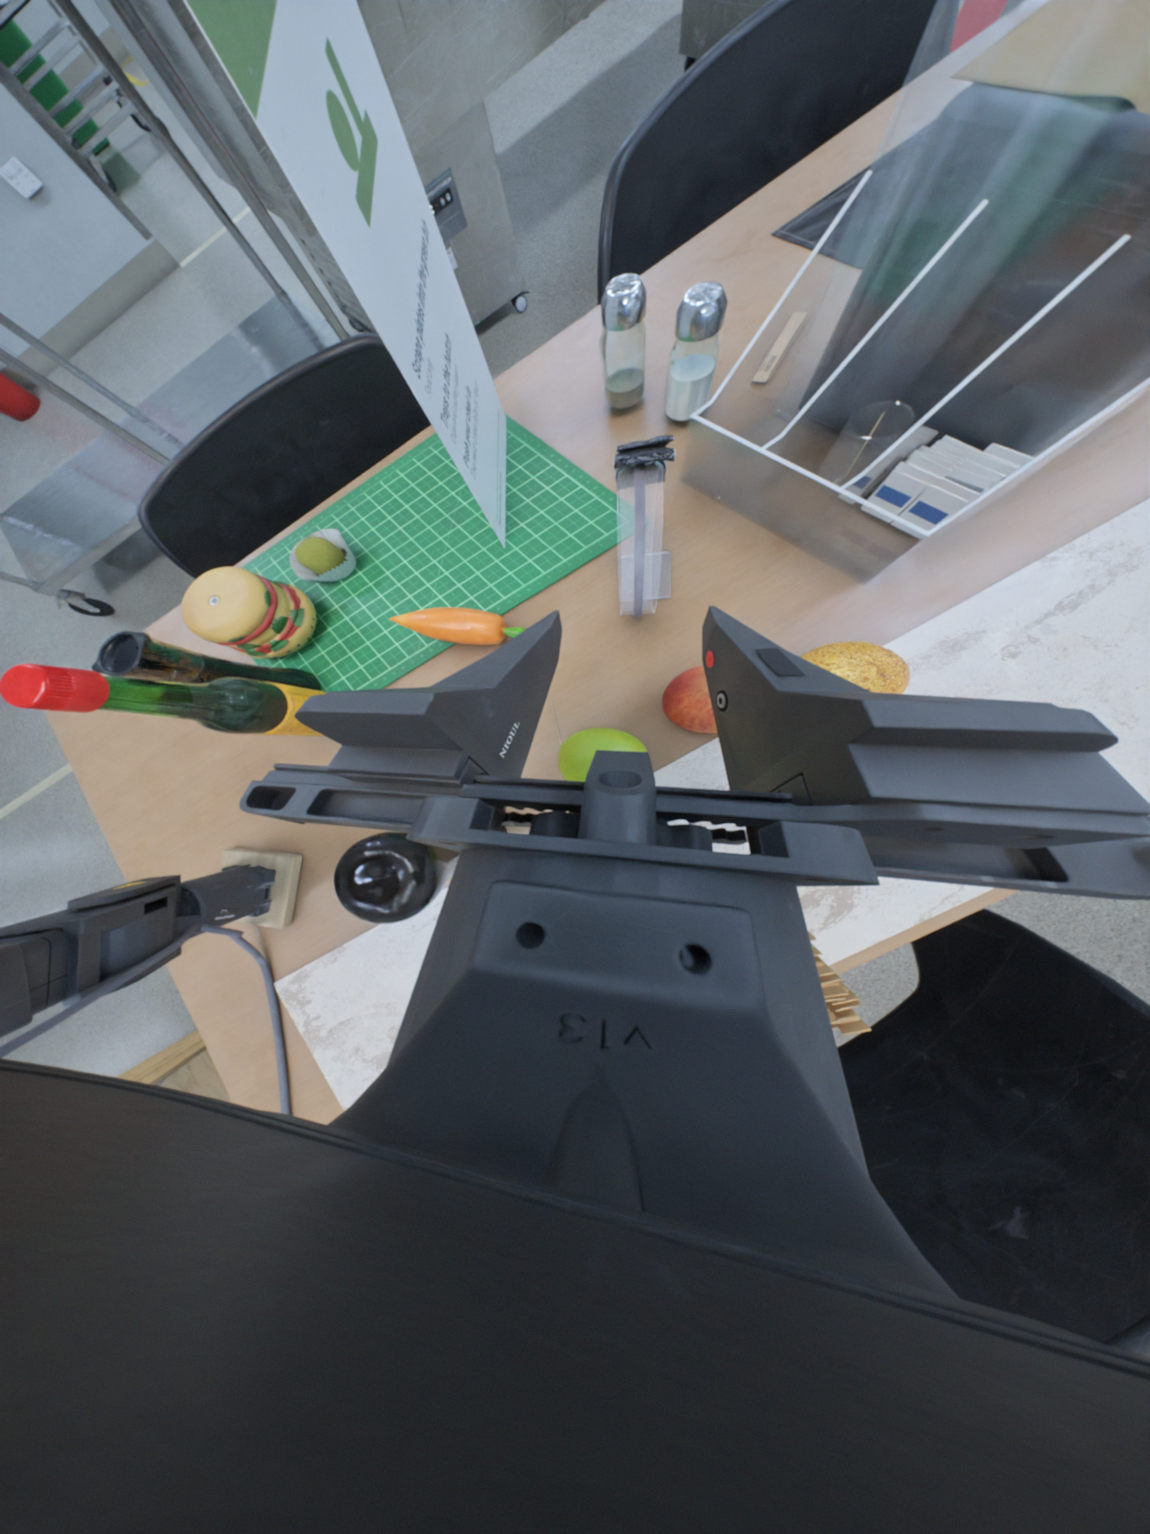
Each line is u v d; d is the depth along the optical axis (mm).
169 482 393
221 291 1777
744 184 401
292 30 132
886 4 332
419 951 304
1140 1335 156
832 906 249
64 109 2132
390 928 312
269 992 322
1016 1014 256
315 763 357
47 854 1419
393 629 360
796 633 284
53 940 192
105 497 1345
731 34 316
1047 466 266
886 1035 303
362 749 74
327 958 320
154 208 2039
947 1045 272
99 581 1618
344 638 371
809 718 59
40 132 1476
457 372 260
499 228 1132
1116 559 247
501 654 91
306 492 467
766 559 298
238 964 340
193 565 451
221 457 401
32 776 1507
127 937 222
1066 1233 185
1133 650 237
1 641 1697
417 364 207
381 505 389
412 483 385
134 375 1818
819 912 250
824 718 55
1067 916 771
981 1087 244
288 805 76
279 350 1271
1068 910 772
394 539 378
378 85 182
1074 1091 216
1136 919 748
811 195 343
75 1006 180
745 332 335
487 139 978
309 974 321
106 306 1891
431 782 72
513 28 849
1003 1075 241
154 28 760
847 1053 309
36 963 184
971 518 271
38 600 1688
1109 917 757
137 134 2224
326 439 429
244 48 114
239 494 435
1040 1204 196
